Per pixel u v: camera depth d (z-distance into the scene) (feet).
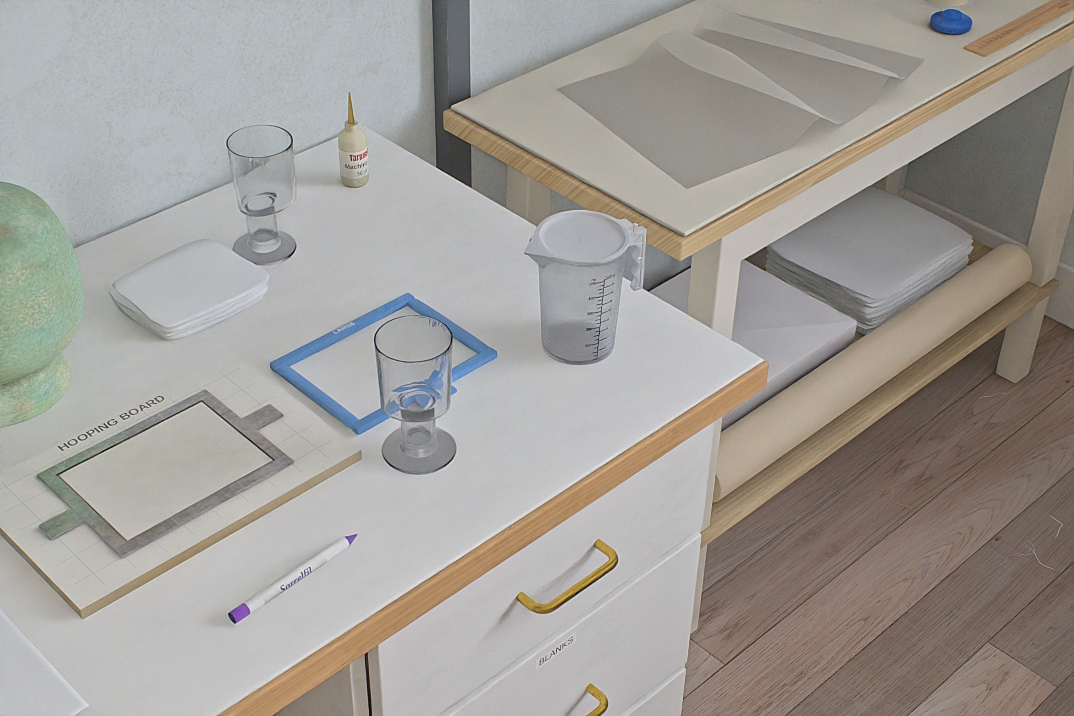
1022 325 9.110
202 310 5.318
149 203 5.947
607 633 5.642
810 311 8.138
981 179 9.869
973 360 9.515
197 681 4.135
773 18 7.388
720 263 6.269
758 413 7.557
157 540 4.493
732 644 7.661
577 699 5.715
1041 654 7.650
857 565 8.110
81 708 4.050
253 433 4.859
